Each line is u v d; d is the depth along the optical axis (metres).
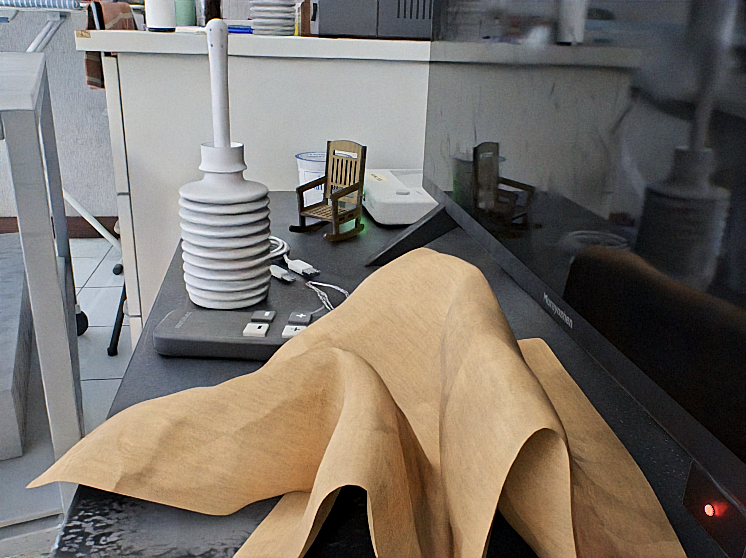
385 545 0.233
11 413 0.851
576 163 0.353
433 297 0.386
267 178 0.966
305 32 1.136
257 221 0.518
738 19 0.230
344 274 0.608
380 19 0.926
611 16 0.314
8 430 0.857
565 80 0.364
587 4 0.338
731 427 0.238
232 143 0.519
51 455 0.882
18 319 1.041
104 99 2.367
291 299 0.547
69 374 0.724
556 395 0.410
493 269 0.635
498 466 0.225
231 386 0.294
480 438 0.241
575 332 0.360
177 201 0.958
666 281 0.275
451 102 0.591
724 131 0.238
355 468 0.224
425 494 0.306
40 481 0.315
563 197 0.370
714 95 0.243
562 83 0.368
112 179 2.466
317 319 0.468
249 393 0.292
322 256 0.655
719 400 0.244
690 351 0.260
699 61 0.251
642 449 0.361
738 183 0.232
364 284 0.426
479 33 0.510
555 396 0.408
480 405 0.253
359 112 0.953
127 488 0.283
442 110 0.623
